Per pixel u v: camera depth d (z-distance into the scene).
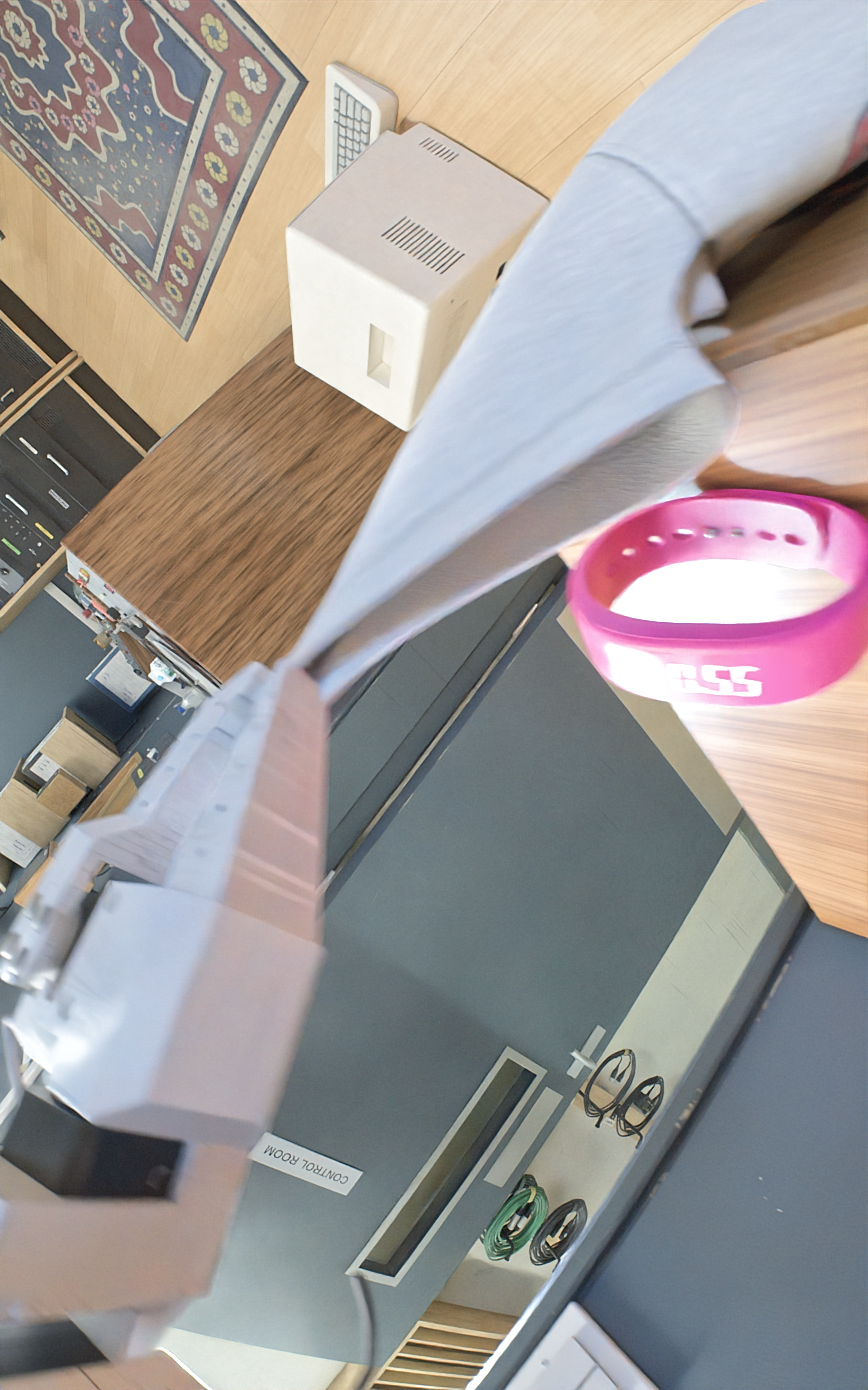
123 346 2.300
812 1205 0.347
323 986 1.360
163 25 0.980
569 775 1.638
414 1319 1.594
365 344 0.971
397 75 0.874
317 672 0.171
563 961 1.700
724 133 0.188
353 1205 1.455
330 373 1.083
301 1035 1.345
